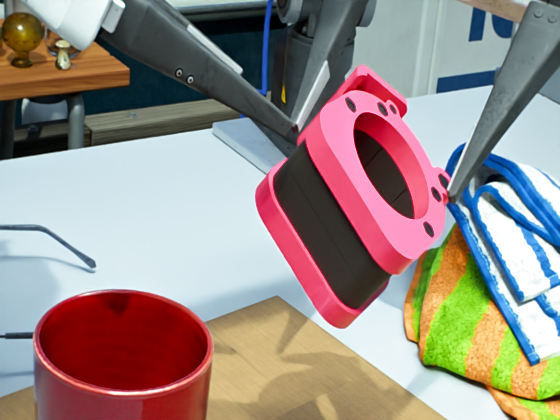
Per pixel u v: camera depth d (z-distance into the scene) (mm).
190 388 495
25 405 673
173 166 1010
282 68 1069
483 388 762
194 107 3438
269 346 764
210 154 1044
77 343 547
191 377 495
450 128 1185
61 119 3223
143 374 563
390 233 506
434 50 2981
